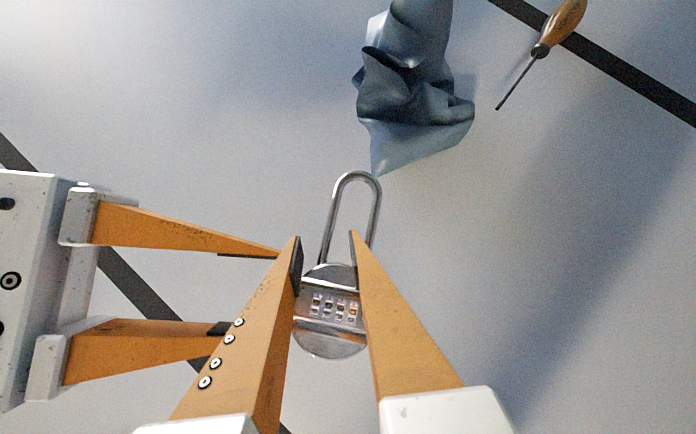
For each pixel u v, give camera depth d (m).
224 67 0.338
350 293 0.136
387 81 0.248
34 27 0.366
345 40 0.334
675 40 0.308
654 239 0.274
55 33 0.362
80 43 0.357
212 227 0.305
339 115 0.318
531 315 0.270
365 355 0.273
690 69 0.301
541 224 0.283
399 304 0.088
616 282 0.270
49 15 0.368
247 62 0.337
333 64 0.329
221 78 0.336
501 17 0.326
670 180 0.283
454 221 0.289
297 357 0.277
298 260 0.129
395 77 0.250
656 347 0.258
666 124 0.293
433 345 0.072
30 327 0.111
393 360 0.069
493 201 0.290
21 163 0.333
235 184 0.312
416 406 0.056
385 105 0.281
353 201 0.300
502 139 0.301
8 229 0.112
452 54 0.322
